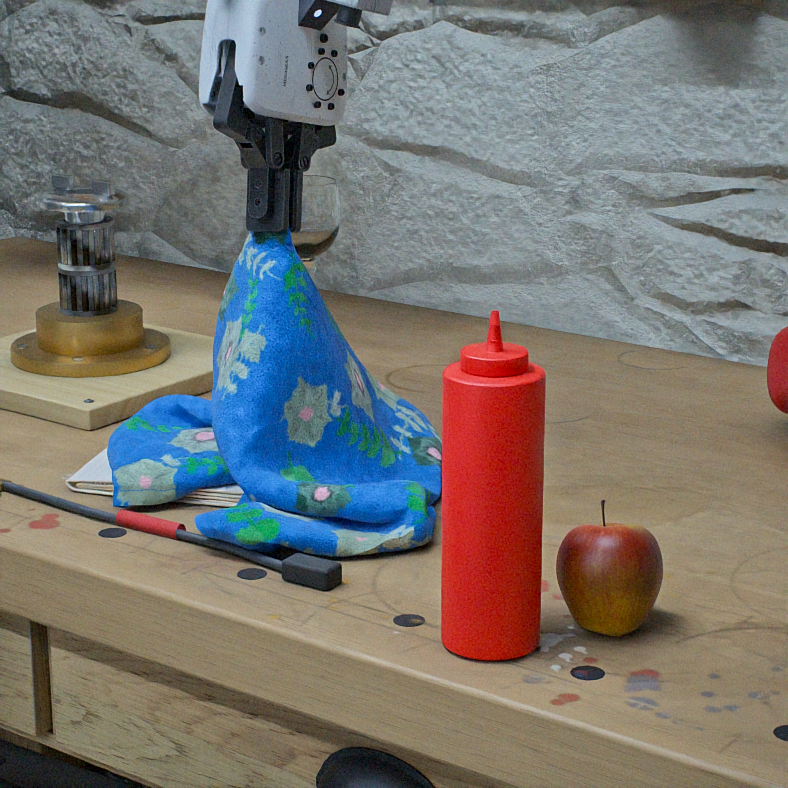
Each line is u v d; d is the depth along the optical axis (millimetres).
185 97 1957
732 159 1595
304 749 1168
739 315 1624
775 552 1193
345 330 1736
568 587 1057
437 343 1690
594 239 1695
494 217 1756
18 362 1543
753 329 1619
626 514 1261
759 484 1319
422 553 1193
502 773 1001
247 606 1111
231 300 1256
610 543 1046
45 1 2049
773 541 1212
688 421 1462
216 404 1232
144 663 1241
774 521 1247
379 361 1632
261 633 1088
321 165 1867
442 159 1777
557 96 1685
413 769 1114
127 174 2033
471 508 1010
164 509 1272
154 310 1811
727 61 1577
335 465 1260
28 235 2151
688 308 1653
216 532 1180
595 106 1663
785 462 1365
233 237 1960
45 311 1565
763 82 1562
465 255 1786
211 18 1199
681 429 1442
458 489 1012
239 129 1193
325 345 1247
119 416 1462
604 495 1298
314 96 1225
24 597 1212
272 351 1220
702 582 1145
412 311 1805
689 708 979
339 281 1887
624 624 1053
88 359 1527
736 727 958
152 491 1263
